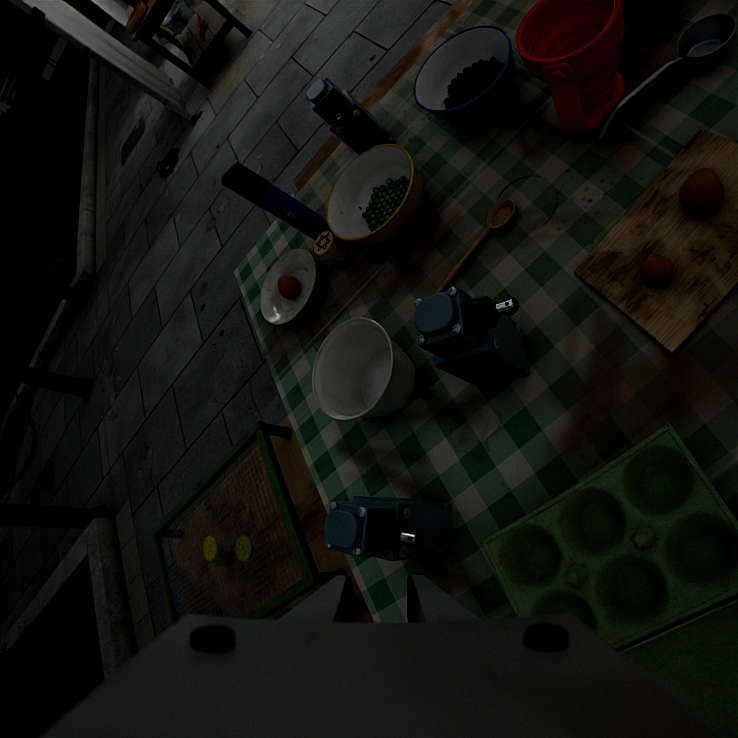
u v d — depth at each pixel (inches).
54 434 131.46
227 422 72.30
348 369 18.29
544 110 16.27
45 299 163.41
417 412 16.85
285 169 80.07
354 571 16.86
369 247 20.41
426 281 17.99
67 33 89.76
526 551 13.05
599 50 11.92
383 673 1.97
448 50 18.03
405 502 13.55
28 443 151.22
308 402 20.49
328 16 87.13
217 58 122.62
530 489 13.61
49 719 80.73
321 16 89.05
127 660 73.05
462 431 15.54
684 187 11.56
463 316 11.76
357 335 17.45
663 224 12.52
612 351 13.00
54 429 132.48
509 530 12.40
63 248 157.74
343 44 80.03
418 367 17.28
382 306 19.10
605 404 12.79
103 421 106.13
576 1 13.10
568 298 14.23
